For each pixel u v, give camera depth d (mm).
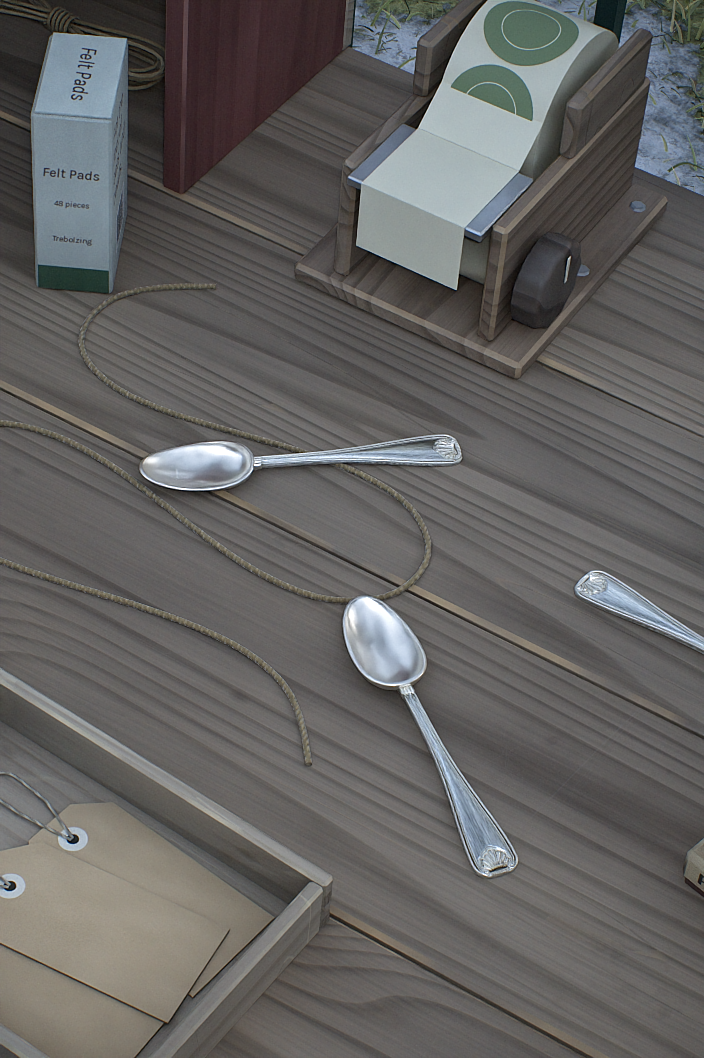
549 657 1017
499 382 1126
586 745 984
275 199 1205
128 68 1251
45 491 1060
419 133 1125
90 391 1104
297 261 1174
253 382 1115
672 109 2712
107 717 978
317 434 1095
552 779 971
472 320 1139
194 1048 860
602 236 1187
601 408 1119
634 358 1144
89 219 1117
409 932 918
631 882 940
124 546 1041
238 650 1004
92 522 1049
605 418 1115
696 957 919
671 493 1085
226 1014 871
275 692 992
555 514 1071
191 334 1134
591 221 1181
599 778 973
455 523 1063
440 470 1085
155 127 1238
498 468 1088
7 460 1071
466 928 920
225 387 1112
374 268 1159
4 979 886
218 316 1144
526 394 1122
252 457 1070
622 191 1203
